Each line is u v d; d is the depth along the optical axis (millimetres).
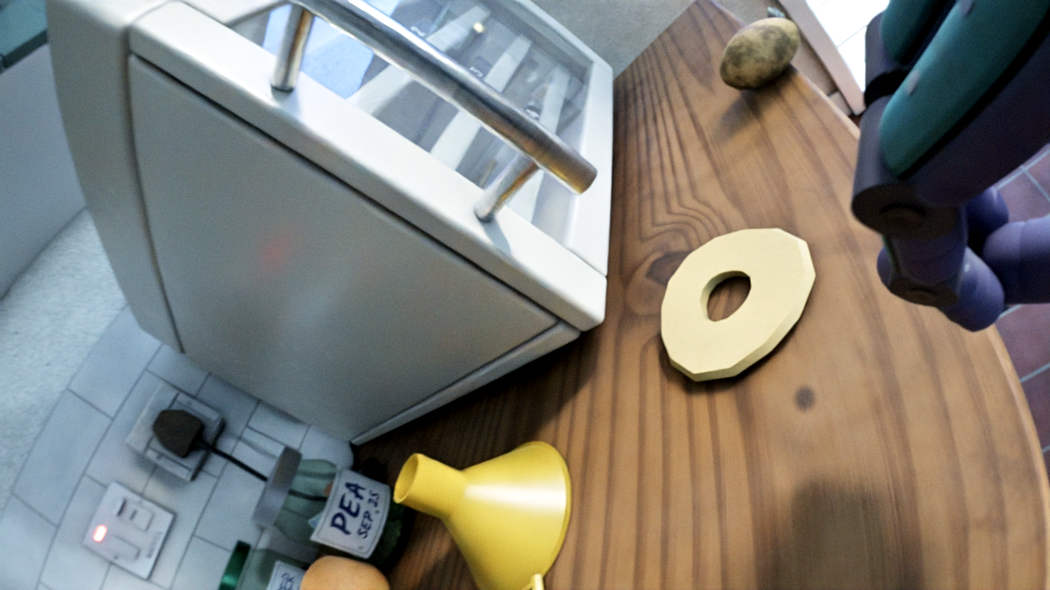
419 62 105
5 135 214
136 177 160
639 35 1112
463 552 152
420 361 231
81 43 99
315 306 210
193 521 355
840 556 63
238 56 116
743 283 132
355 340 230
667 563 99
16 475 243
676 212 190
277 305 221
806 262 107
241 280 209
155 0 106
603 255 189
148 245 209
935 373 64
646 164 244
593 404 170
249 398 458
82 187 175
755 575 77
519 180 132
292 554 402
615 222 241
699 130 209
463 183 154
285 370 306
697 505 103
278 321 237
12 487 233
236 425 434
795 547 73
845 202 107
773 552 77
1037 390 356
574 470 156
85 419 323
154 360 403
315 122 124
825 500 74
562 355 213
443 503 147
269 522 215
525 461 167
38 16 191
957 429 54
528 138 118
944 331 65
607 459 144
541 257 161
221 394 439
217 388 439
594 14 1095
